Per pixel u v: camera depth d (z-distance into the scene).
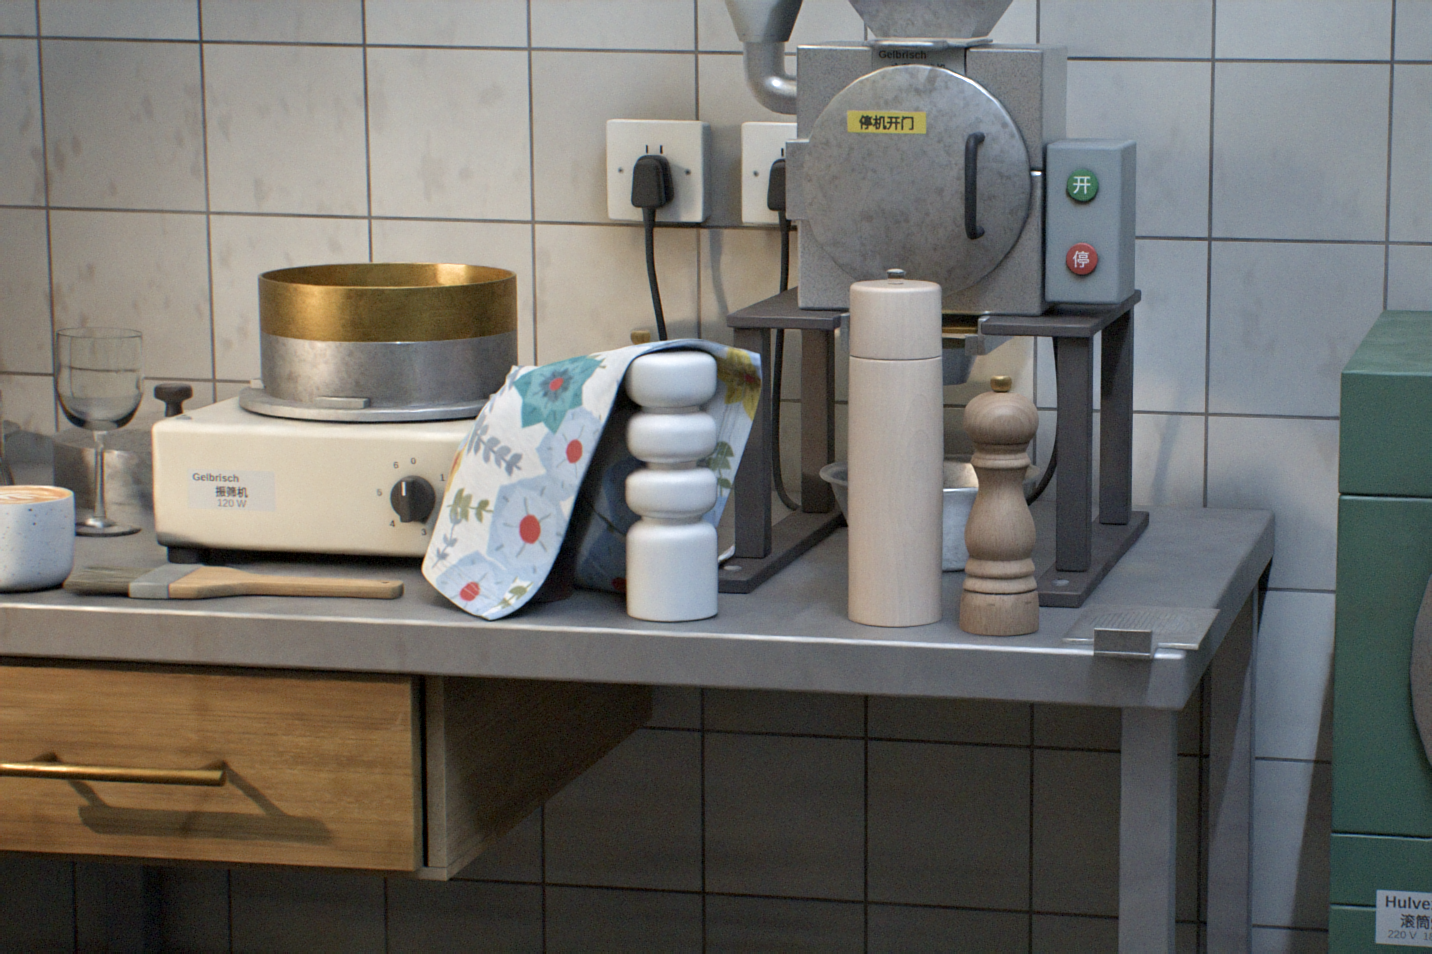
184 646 2.415
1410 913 2.438
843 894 2.994
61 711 2.453
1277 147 2.818
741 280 2.920
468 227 2.957
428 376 2.583
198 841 2.451
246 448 2.554
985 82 2.499
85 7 2.987
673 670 2.352
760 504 2.549
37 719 2.458
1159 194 2.843
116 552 2.629
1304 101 2.808
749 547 2.556
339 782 2.424
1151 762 2.334
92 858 2.492
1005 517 2.333
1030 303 2.520
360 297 2.562
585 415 2.376
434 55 2.937
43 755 2.446
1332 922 2.450
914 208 2.503
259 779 2.435
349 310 2.565
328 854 2.434
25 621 2.434
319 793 2.428
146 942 3.075
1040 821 2.950
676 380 2.349
